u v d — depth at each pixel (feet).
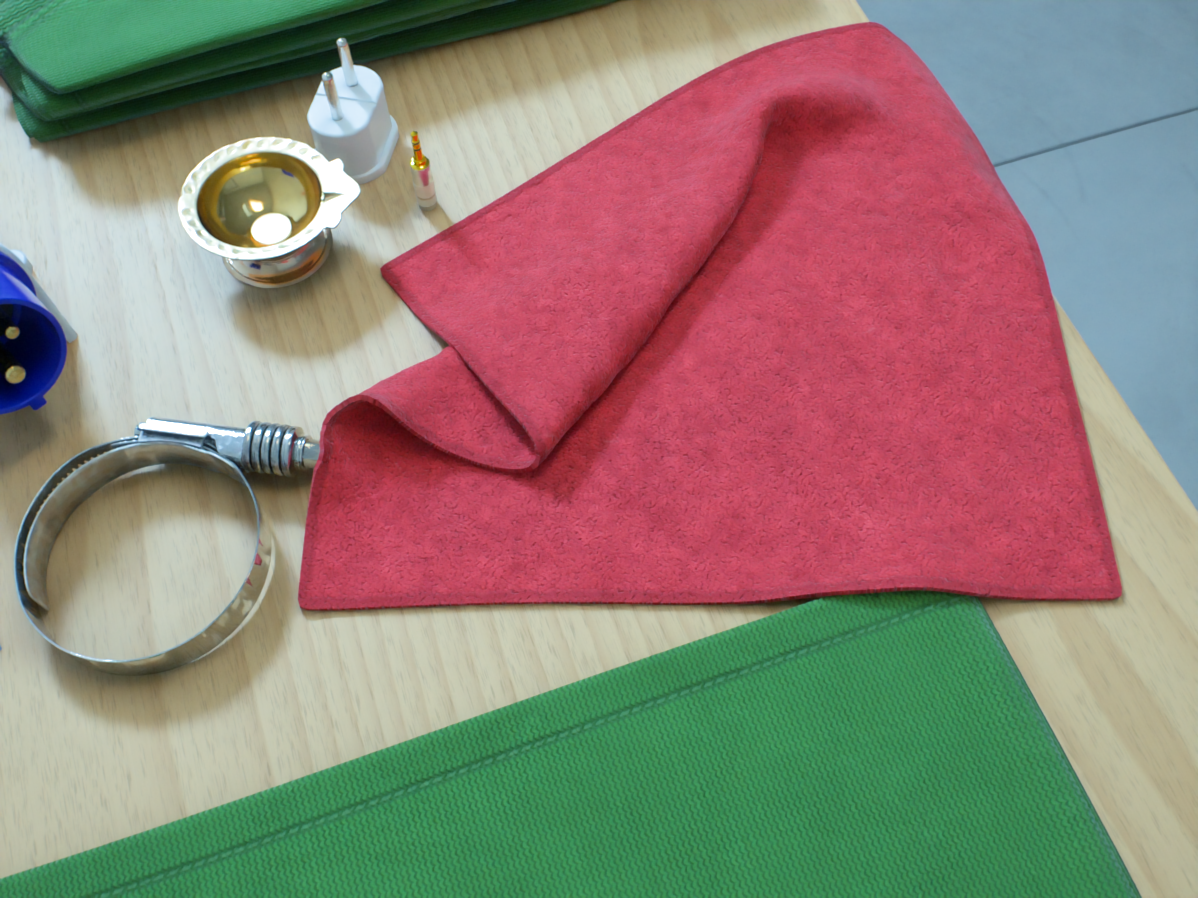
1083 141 5.144
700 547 1.347
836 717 1.243
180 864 1.177
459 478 1.394
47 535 1.345
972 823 1.190
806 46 1.731
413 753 1.225
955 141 1.640
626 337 1.442
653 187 1.593
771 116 1.599
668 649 1.296
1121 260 4.823
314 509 1.352
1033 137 5.149
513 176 1.629
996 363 1.463
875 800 1.202
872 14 5.528
